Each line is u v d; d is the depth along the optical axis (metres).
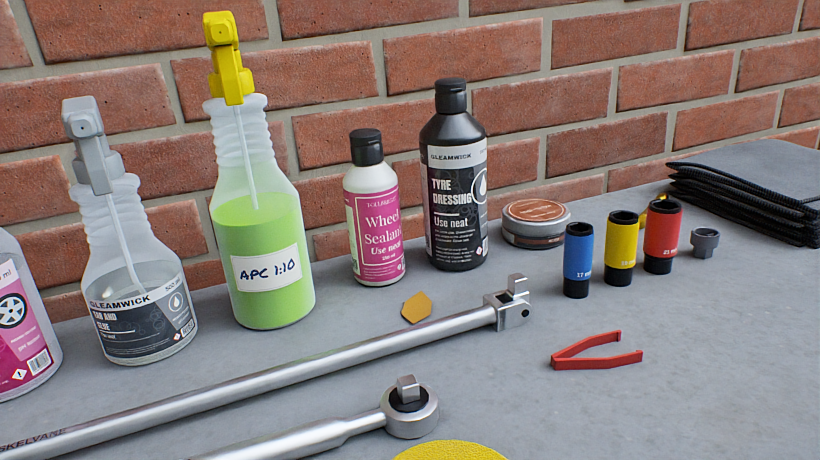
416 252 0.654
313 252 0.710
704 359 0.450
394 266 0.583
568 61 0.741
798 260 0.577
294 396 0.445
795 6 0.847
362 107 0.664
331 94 0.642
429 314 0.531
